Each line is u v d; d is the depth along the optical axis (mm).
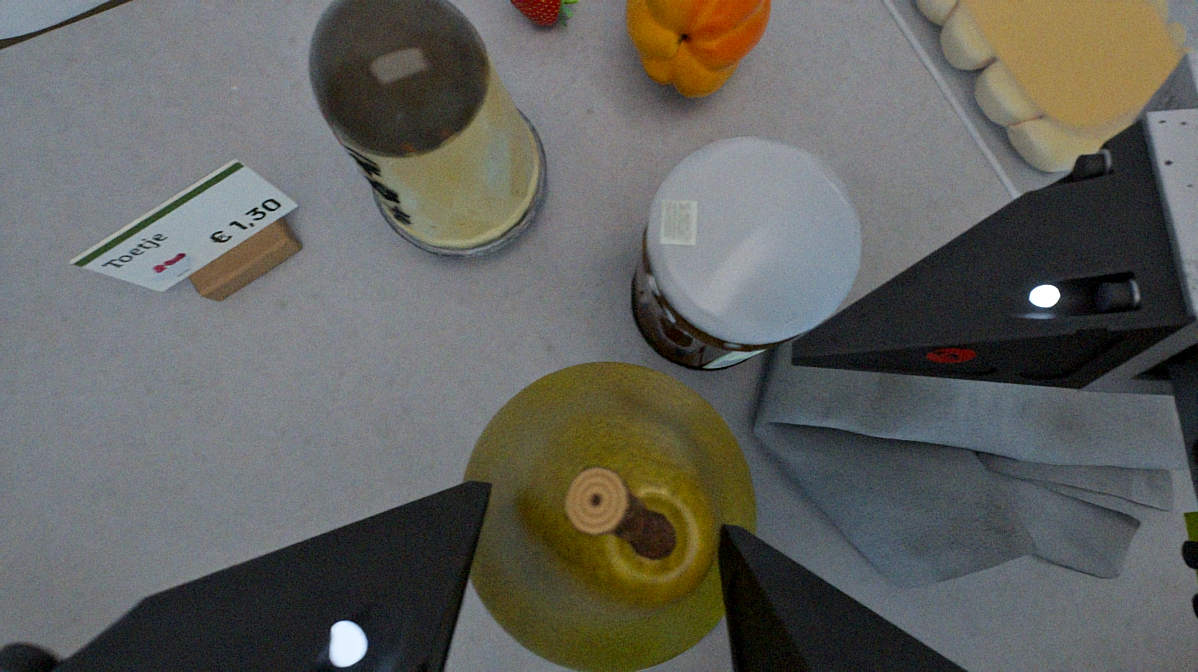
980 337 107
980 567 283
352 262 340
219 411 325
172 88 355
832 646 78
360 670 61
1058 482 310
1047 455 304
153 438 322
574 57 362
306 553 74
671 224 215
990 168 354
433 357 332
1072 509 319
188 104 354
